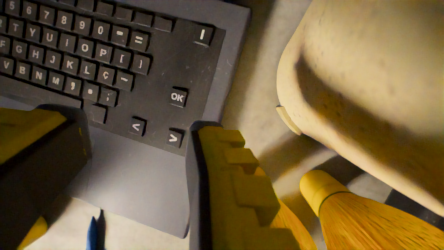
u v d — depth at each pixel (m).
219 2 0.142
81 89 0.165
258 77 0.161
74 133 0.053
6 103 0.178
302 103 0.087
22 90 0.171
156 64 0.153
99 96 0.164
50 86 0.167
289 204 0.170
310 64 0.065
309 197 0.142
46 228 0.208
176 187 0.165
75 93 0.164
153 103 0.158
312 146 0.162
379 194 0.159
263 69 0.159
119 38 0.153
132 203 0.172
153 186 0.168
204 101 0.152
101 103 0.164
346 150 0.065
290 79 0.099
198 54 0.148
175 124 0.157
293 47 0.094
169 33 0.149
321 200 0.124
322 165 0.162
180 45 0.149
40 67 0.168
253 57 0.159
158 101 0.157
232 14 0.142
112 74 0.158
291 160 0.165
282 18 0.153
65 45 0.160
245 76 0.162
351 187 0.161
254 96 0.163
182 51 0.149
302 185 0.159
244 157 0.052
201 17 0.145
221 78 0.148
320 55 0.055
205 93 0.151
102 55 0.157
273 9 0.153
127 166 0.169
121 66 0.156
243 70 0.162
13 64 0.169
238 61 0.151
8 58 0.169
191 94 0.153
